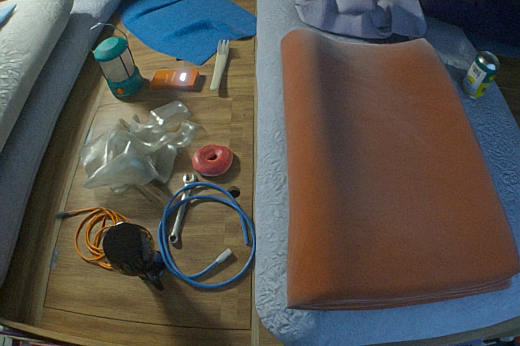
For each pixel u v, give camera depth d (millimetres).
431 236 441
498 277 378
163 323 572
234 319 573
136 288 611
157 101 876
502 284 412
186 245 656
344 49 691
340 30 762
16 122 713
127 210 705
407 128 570
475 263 402
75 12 981
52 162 792
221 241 657
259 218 584
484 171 471
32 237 677
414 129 567
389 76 639
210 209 696
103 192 733
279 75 719
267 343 545
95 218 691
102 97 907
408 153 541
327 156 510
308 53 631
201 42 1001
